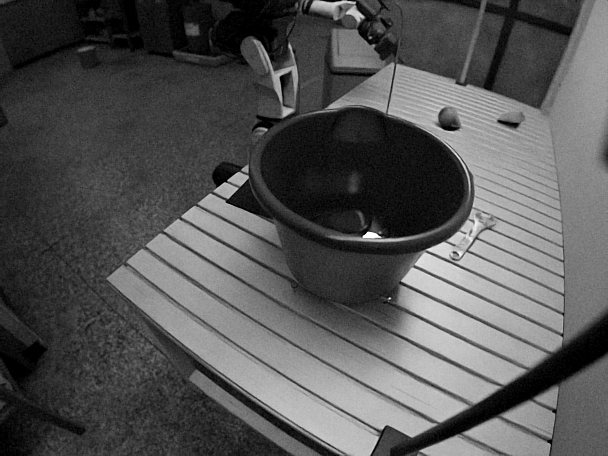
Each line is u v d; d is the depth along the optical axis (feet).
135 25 15.137
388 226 2.172
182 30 12.881
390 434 1.327
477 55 6.511
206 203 2.510
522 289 1.949
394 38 3.583
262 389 1.522
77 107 9.806
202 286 1.975
